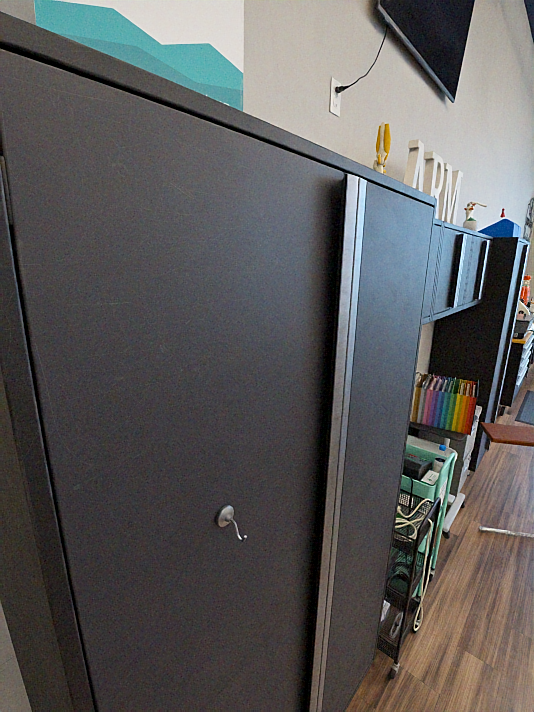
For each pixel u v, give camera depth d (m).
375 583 1.235
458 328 2.690
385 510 1.157
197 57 0.584
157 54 0.542
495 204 3.793
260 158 0.461
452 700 1.366
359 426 0.865
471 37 2.343
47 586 0.348
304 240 0.564
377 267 0.781
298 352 0.608
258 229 0.482
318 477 0.750
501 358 2.757
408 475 1.663
